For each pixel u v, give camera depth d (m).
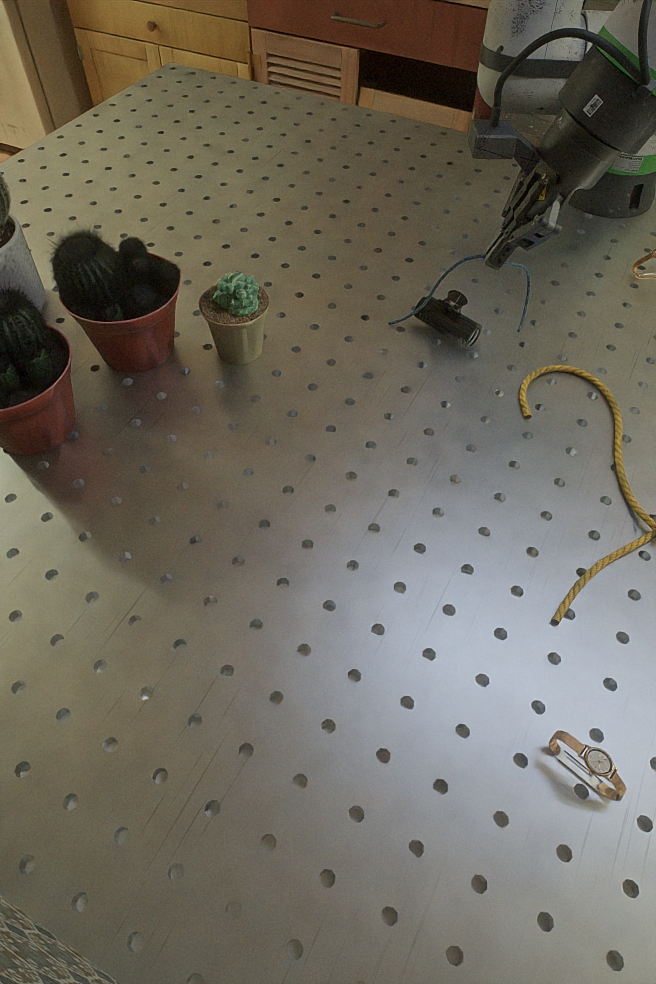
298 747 0.531
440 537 0.654
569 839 0.491
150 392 0.773
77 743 0.531
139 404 0.762
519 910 0.463
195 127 1.183
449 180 1.075
